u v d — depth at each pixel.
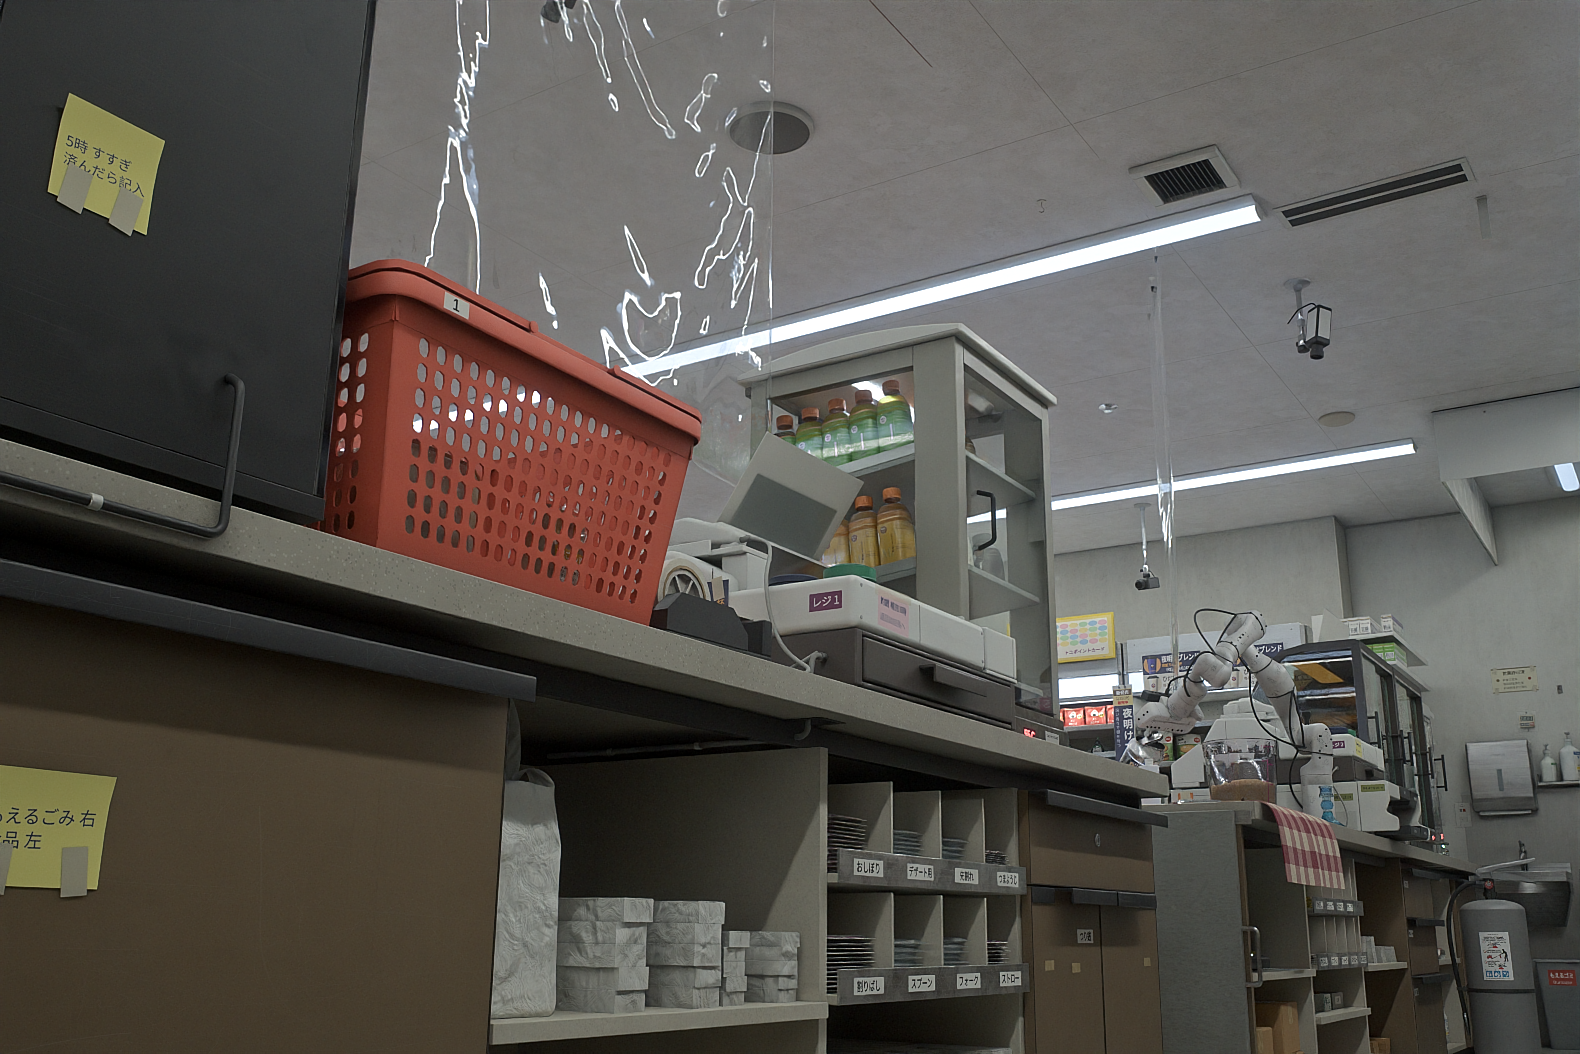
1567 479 6.774
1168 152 4.071
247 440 1.071
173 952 0.989
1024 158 4.114
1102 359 5.548
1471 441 5.932
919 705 1.905
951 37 3.560
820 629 1.843
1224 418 6.162
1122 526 7.813
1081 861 2.399
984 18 3.484
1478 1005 4.615
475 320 1.256
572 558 1.384
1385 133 3.954
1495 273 4.778
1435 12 3.429
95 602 0.941
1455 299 4.978
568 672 1.447
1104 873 2.479
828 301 5.069
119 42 1.023
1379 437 6.369
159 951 0.981
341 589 1.123
